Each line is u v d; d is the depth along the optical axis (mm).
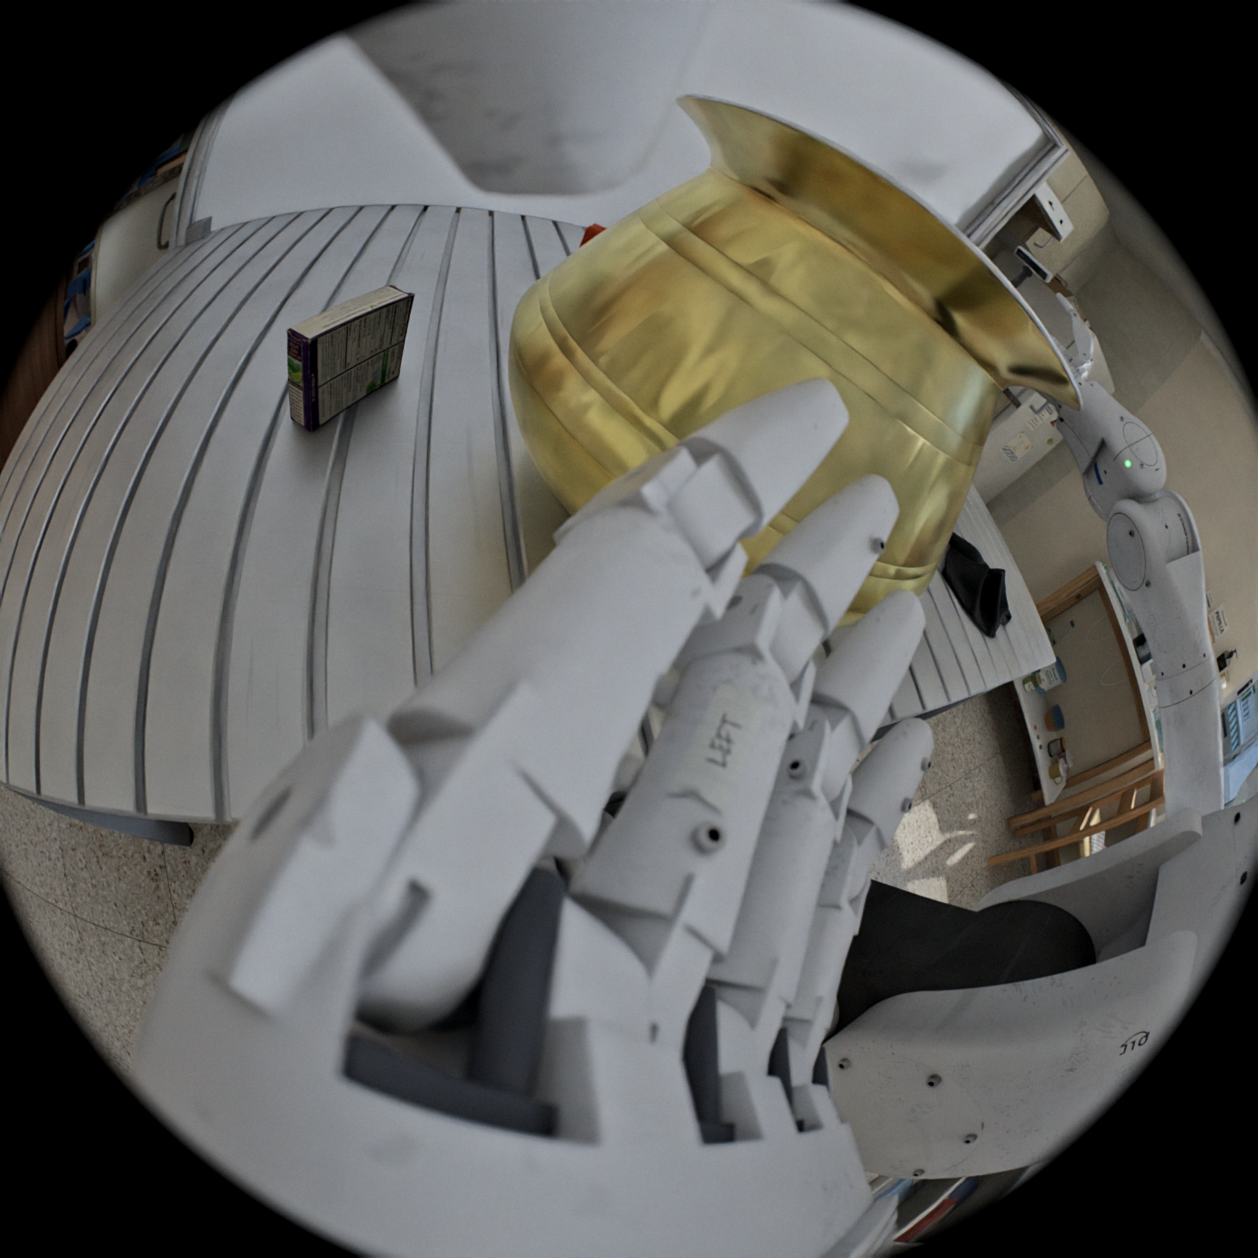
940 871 1235
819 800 56
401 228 408
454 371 314
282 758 172
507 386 327
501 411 327
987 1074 84
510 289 401
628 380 160
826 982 51
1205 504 714
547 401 177
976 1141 62
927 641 417
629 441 167
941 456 158
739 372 146
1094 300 960
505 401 320
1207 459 622
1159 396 819
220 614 181
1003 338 106
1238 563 537
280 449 229
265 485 217
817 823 54
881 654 69
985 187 403
